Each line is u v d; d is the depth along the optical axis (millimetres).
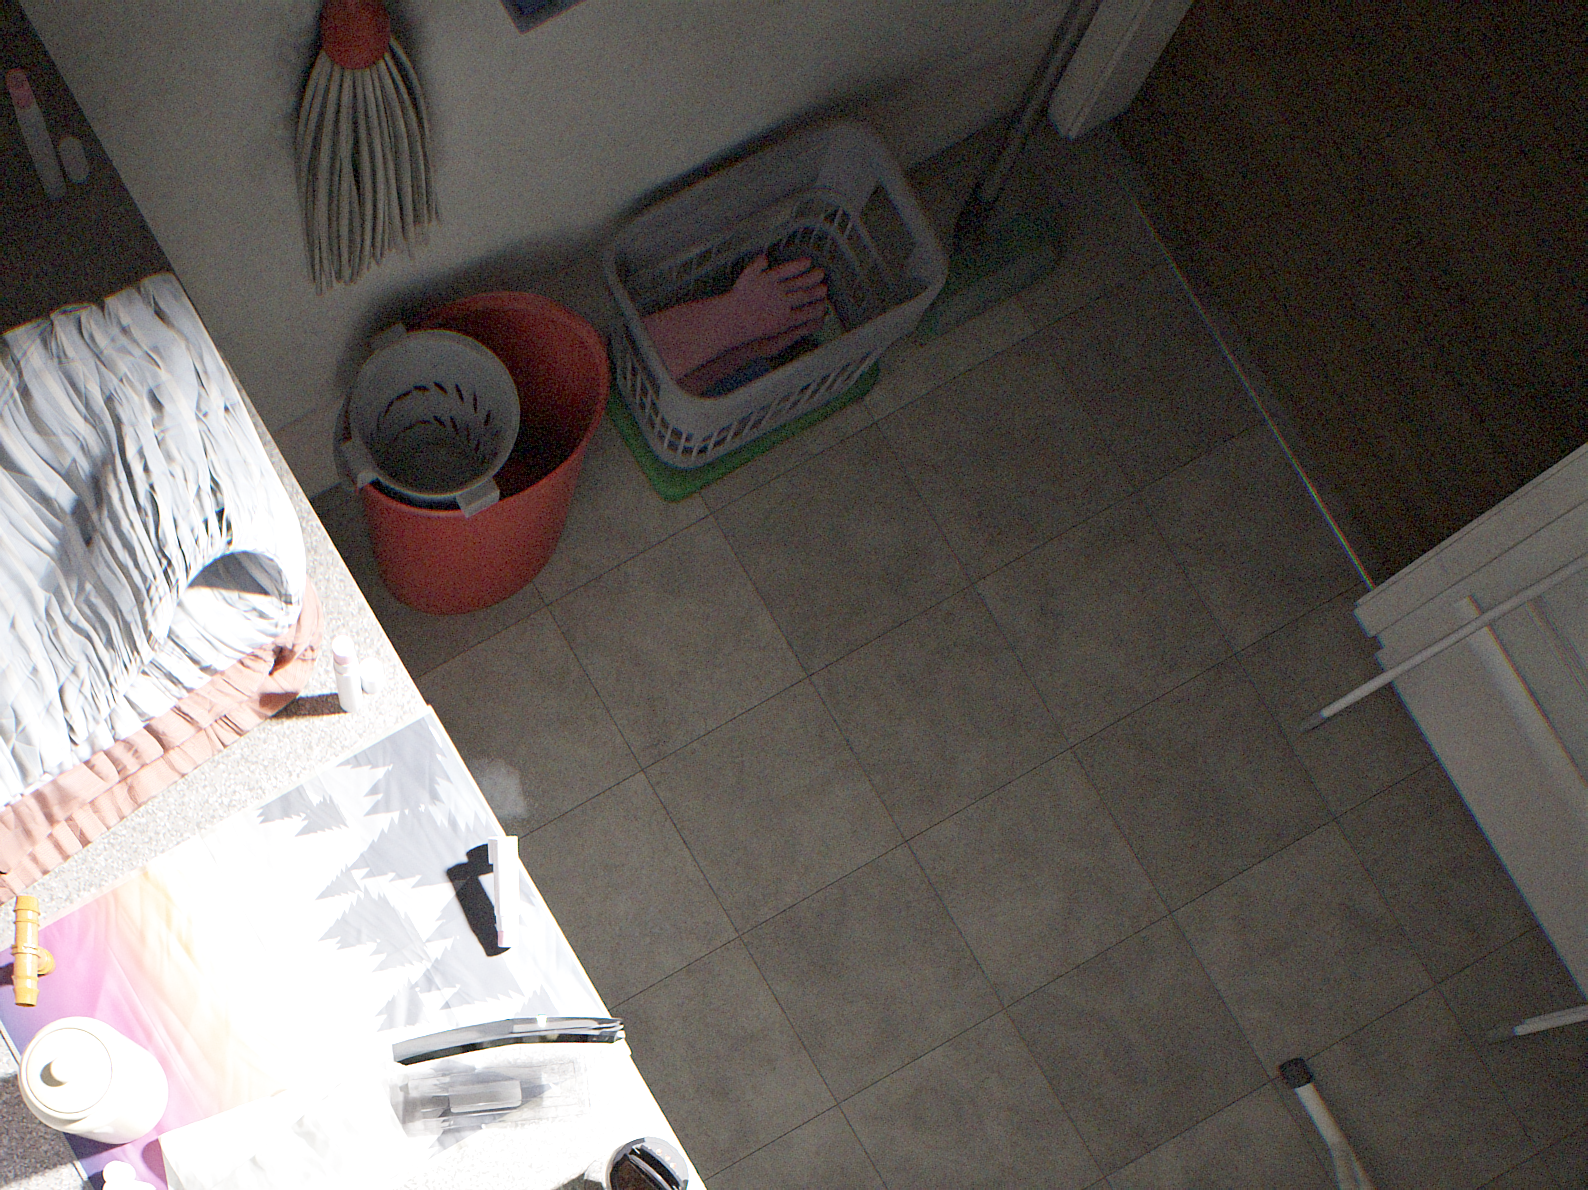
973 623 1652
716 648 1650
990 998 1626
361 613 729
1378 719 1646
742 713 1645
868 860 1636
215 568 667
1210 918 1632
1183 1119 1618
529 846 1636
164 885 719
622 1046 715
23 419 675
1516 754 1546
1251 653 1650
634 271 1523
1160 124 1687
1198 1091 1620
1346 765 1643
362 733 726
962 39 1524
